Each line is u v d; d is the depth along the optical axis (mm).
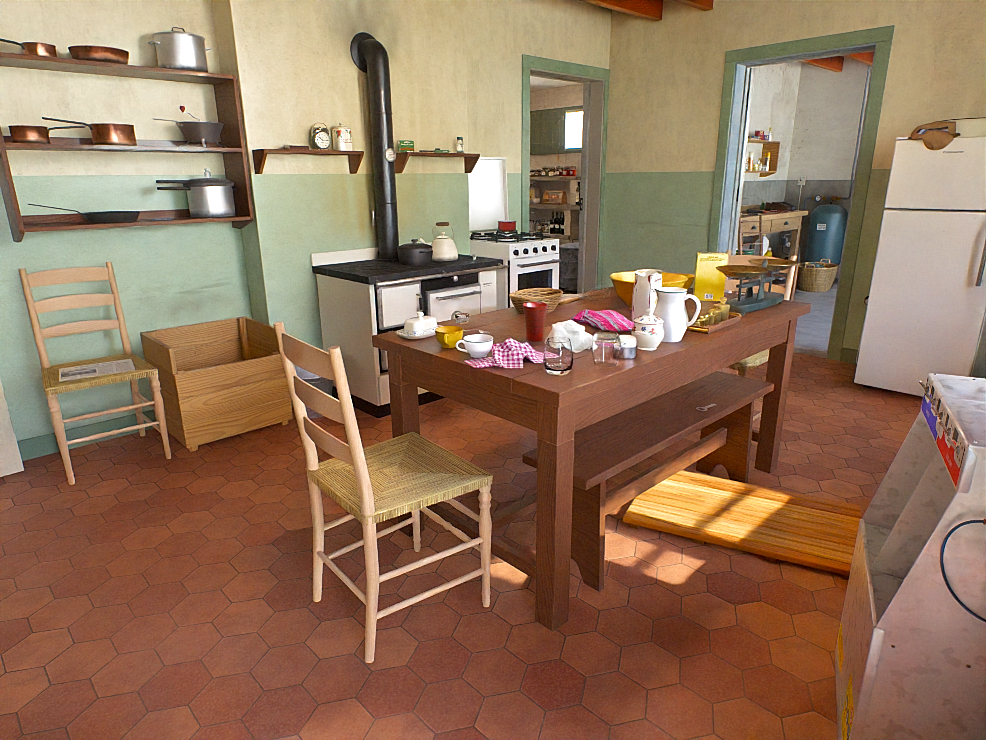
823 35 4099
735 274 2326
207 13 3138
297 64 3282
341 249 3686
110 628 1864
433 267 3452
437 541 2292
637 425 2186
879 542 1524
